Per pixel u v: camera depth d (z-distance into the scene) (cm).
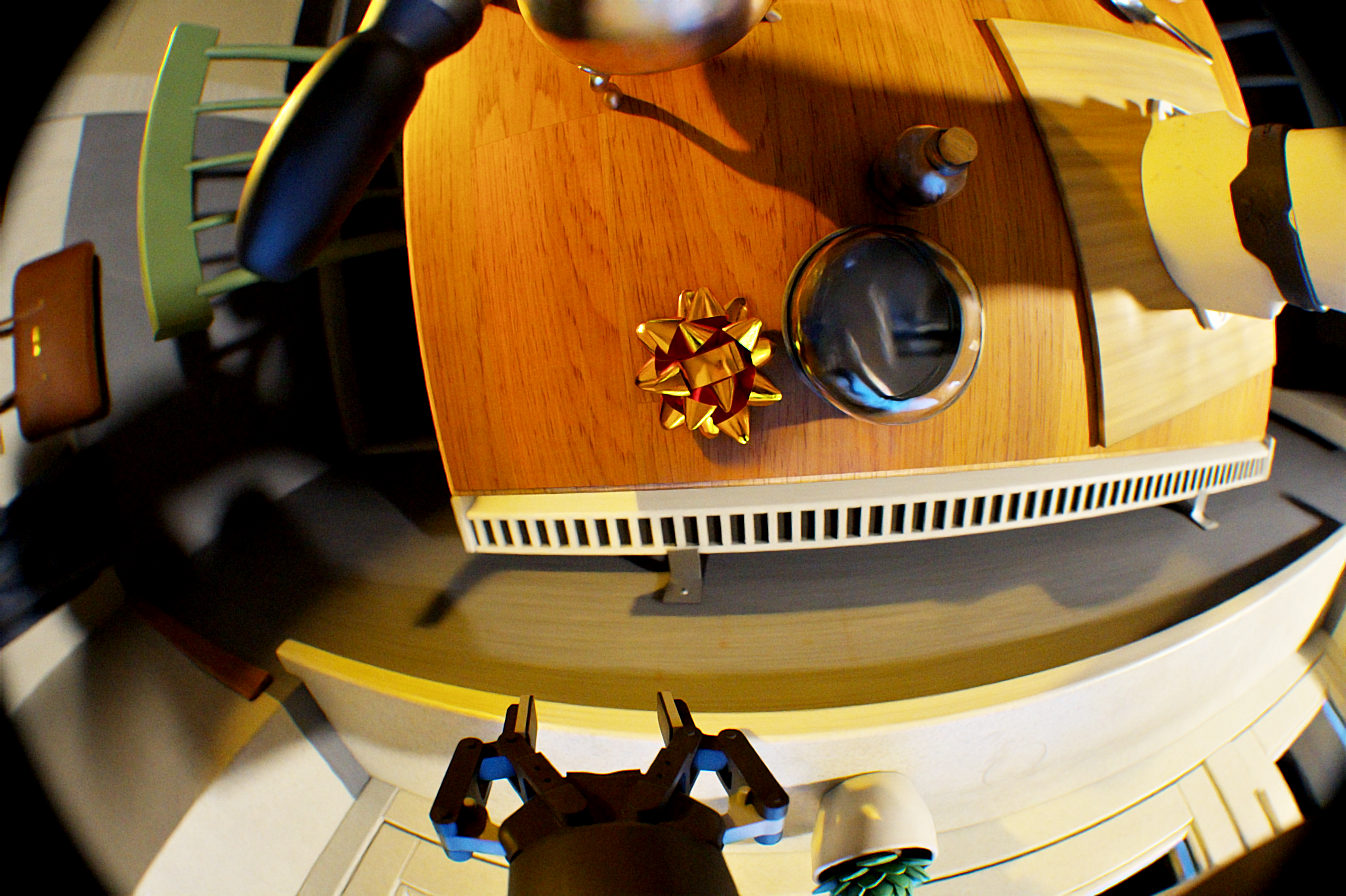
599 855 9.8
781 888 27.1
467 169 25.9
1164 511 41.8
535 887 8.8
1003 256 23.9
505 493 33.2
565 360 29.5
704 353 25.3
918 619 37.2
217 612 40.2
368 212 98.3
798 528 44.9
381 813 32.3
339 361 105.6
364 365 112.4
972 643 32.8
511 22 22.0
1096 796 24.4
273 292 80.4
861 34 20.4
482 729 28.3
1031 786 25.8
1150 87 15.4
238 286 30.7
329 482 91.2
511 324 29.1
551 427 31.0
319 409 99.5
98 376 29.4
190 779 15.7
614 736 26.5
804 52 21.5
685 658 37.1
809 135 23.4
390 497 78.5
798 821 28.2
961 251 24.3
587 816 13.7
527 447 31.7
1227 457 35.0
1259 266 11.1
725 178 24.9
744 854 31.0
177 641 31.0
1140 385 23.7
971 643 32.8
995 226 23.4
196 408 60.0
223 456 67.8
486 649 39.0
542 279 27.9
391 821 31.8
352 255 43.7
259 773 22.5
